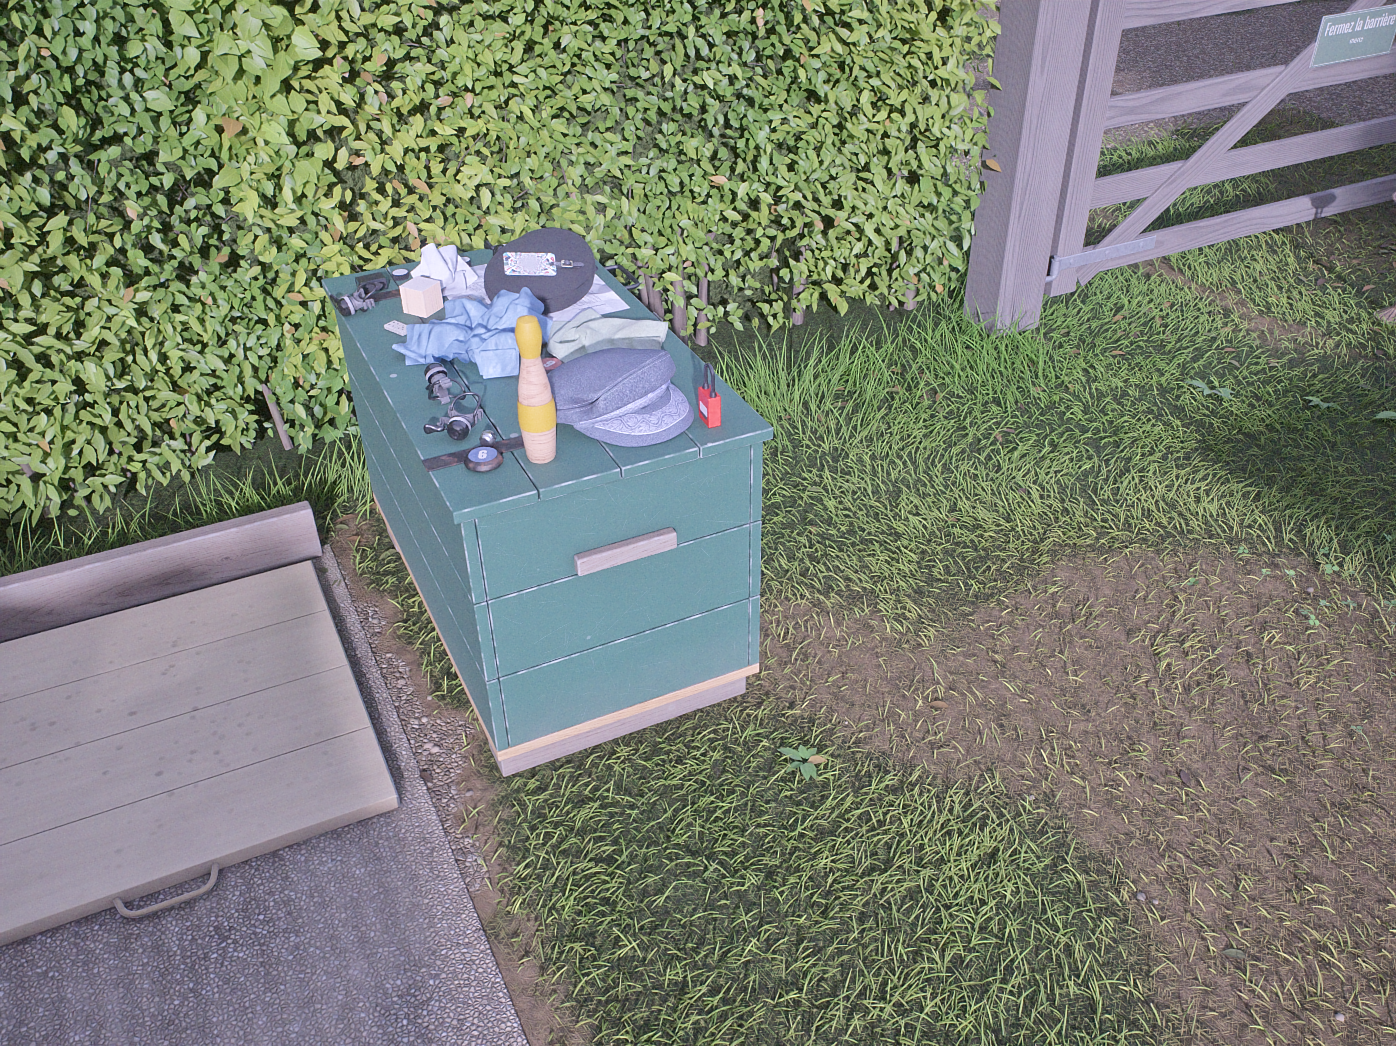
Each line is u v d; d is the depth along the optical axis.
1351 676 2.156
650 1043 1.605
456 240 2.561
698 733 2.068
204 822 1.887
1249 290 3.466
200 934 1.753
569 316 2.115
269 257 2.537
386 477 2.258
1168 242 3.405
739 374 3.115
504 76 2.533
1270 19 5.995
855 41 2.701
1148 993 1.653
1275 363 3.094
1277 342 3.202
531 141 2.625
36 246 2.391
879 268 3.321
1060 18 2.800
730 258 3.222
